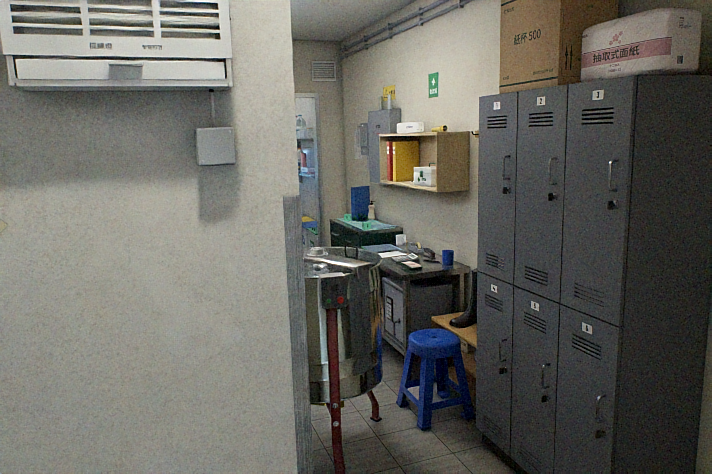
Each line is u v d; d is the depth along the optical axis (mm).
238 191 1234
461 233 3683
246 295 1278
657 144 1820
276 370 1333
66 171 1110
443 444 2884
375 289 2600
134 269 1184
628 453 2005
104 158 1130
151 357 1226
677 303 1970
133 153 1147
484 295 2682
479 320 2745
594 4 2184
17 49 964
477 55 3319
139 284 1192
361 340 2546
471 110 3435
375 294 2608
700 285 1996
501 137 2436
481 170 2609
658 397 2013
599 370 1999
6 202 1082
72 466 1204
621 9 2293
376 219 5041
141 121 1143
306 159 7296
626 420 1974
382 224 4717
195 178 1198
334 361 2482
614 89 1821
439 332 3216
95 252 1152
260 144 1234
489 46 3195
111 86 1029
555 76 2190
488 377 2713
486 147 2553
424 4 3883
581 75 2146
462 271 3595
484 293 2680
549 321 2239
